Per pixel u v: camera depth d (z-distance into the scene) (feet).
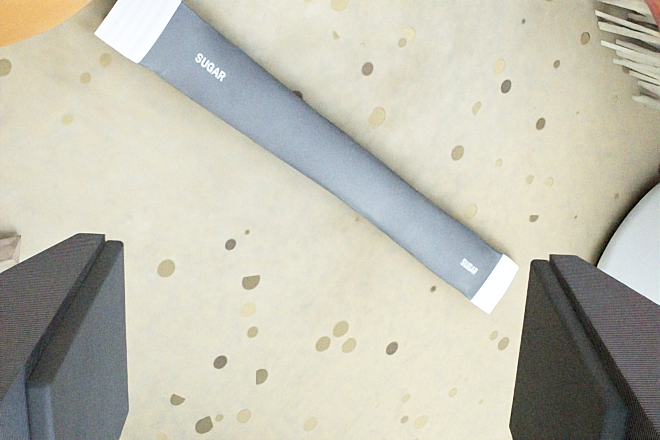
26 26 0.306
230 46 0.521
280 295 0.625
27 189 0.509
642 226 0.743
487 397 0.774
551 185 0.718
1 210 0.505
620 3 0.629
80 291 0.299
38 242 0.524
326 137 0.570
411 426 0.739
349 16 0.572
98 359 0.304
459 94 0.639
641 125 0.749
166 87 0.529
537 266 0.338
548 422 0.305
